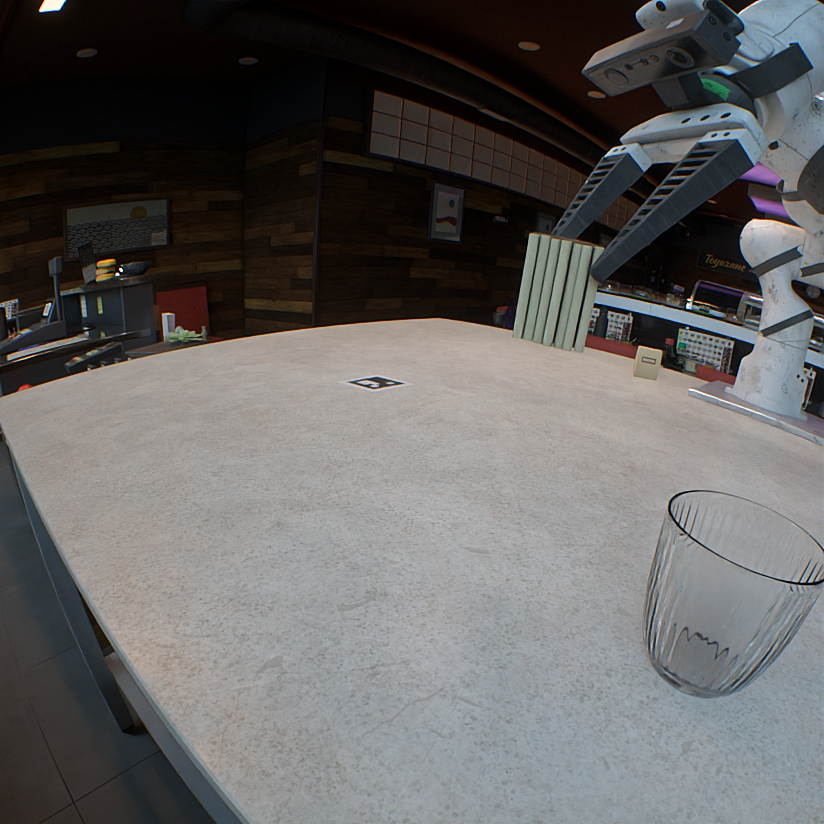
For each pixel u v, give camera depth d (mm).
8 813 916
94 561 293
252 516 353
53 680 1302
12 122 1778
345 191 3318
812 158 243
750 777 195
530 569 322
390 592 291
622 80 216
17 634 1436
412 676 238
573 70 2603
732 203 5708
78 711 1228
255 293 4150
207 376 724
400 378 733
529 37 2146
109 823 976
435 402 629
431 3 1764
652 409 733
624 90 229
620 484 455
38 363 1248
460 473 440
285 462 438
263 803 175
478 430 545
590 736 215
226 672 228
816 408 2189
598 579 319
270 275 3910
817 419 902
